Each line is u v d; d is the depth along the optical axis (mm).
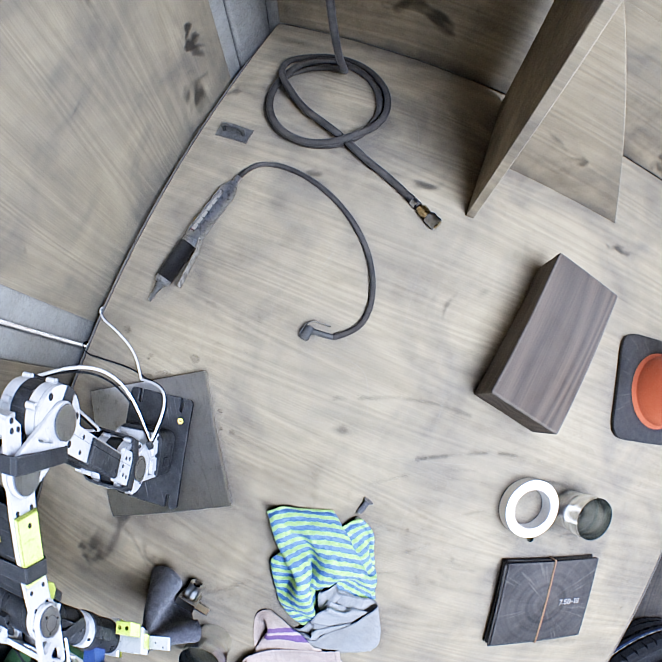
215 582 712
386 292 814
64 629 356
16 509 308
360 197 847
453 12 735
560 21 467
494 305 813
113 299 805
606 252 839
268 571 720
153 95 705
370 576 692
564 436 770
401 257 826
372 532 724
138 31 565
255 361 788
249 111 883
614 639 683
